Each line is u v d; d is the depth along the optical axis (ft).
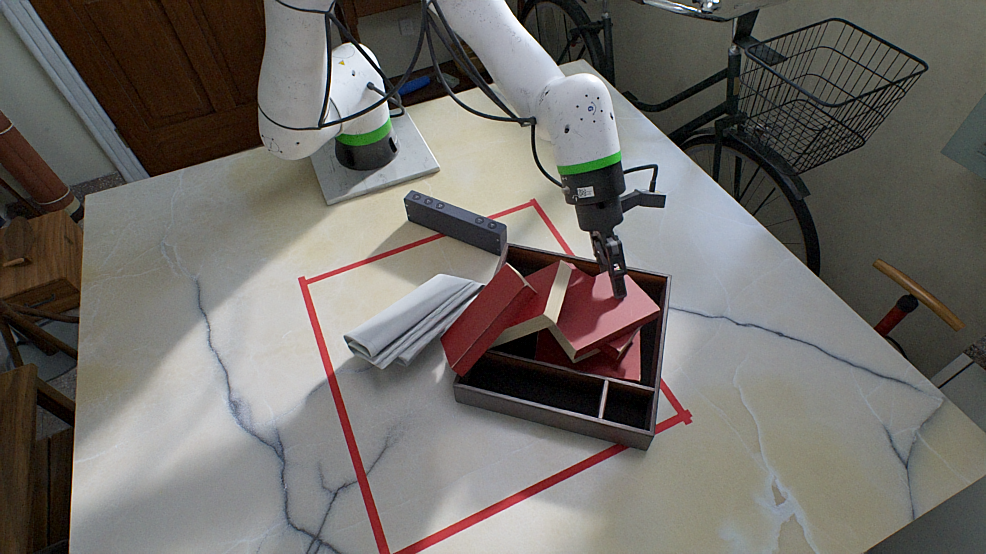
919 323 5.478
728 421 2.869
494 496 2.650
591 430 2.762
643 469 2.719
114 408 2.985
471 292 3.129
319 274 3.562
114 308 3.418
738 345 3.161
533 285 2.834
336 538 2.544
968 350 3.113
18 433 4.327
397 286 3.486
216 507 2.643
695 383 3.013
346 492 2.676
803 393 2.962
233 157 4.348
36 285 6.430
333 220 3.876
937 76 4.504
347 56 3.636
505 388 2.998
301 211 3.940
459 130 4.516
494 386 3.007
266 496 2.671
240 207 3.979
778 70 5.828
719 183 7.290
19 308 5.360
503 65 2.934
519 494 2.653
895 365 3.059
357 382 3.057
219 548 2.526
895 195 5.201
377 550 2.508
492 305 2.838
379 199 4.005
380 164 4.145
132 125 7.810
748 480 2.675
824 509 2.583
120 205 4.018
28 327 5.354
